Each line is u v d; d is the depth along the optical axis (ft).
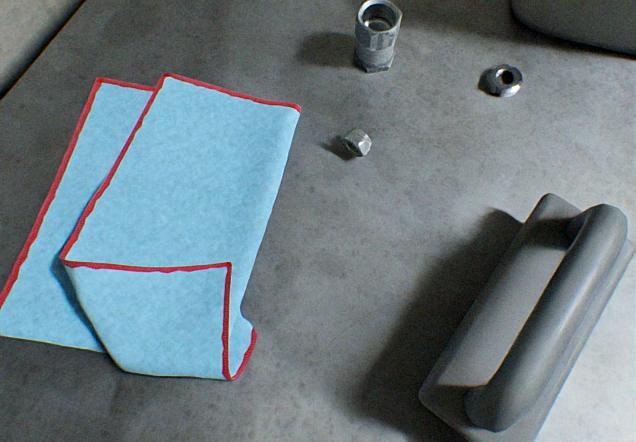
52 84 1.399
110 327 1.122
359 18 1.311
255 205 1.257
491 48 1.482
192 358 1.100
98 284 1.150
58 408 1.107
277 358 1.151
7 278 1.205
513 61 1.467
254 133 1.347
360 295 1.208
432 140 1.366
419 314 1.195
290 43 1.471
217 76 1.424
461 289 1.219
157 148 1.328
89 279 1.149
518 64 1.463
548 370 0.877
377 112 1.394
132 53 1.443
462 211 1.293
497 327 1.067
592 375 1.157
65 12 1.686
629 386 1.152
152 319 1.146
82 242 1.227
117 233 1.240
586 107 1.415
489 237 1.269
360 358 1.156
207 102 1.383
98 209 1.252
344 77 1.434
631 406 1.137
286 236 1.257
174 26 1.482
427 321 1.190
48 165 1.312
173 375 1.104
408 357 1.159
